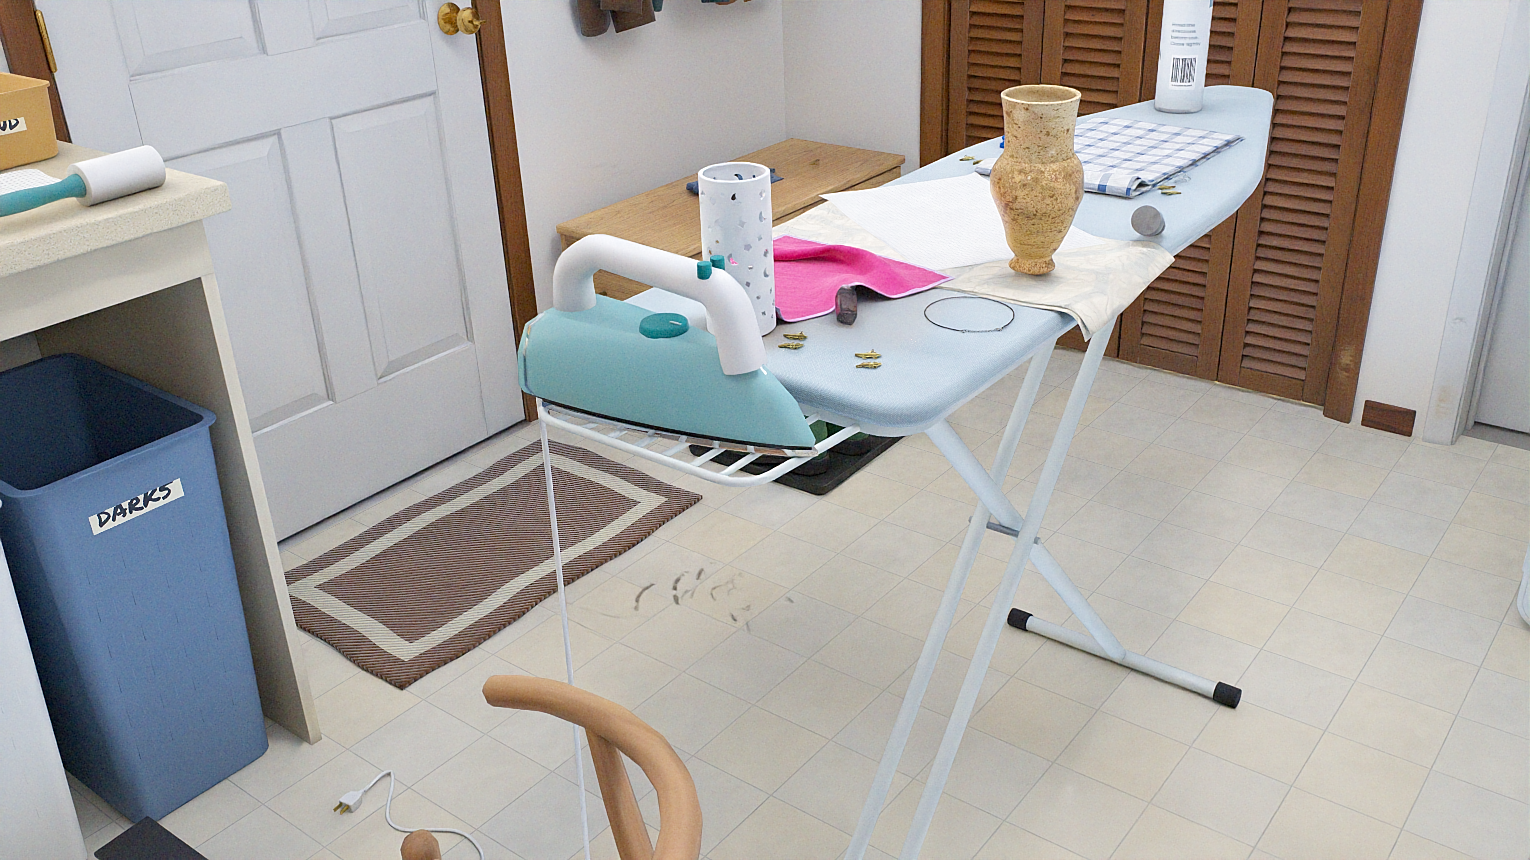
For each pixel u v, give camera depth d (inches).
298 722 83.45
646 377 42.88
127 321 77.22
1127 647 89.41
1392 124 106.04
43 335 85.53
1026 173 49.01
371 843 75.65
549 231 120.35
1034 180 48.90
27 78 73.13
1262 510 104.68
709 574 99.45
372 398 109.25
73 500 68.21
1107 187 61.09
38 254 60.83
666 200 123.22
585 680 88.44
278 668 82.27
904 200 61.83
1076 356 132.62
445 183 110.15
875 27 132.67
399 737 83.92
